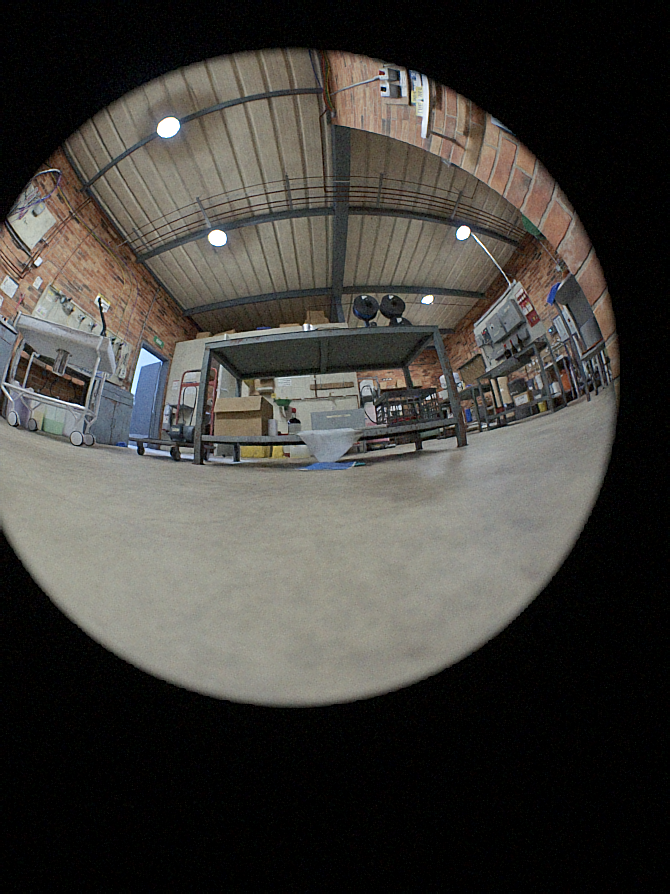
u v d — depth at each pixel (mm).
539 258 1628
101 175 1148
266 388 3528
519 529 65
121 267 2565
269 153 1679
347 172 1794
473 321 4543
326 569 111
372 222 2725
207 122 1075
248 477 685
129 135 781
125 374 2773
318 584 92
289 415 3511
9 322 583
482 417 2435
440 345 1170
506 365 1758
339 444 1057
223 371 3112
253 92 748
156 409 3747
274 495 396
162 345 3942
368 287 4225
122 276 2632
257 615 61
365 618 53
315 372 1907
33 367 1138
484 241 2440
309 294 4333
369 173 1897
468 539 95
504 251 2430
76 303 1771
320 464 992
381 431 1051
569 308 546
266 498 367
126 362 2858
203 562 113
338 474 699
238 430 1231
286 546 157
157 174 1616
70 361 1120
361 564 111
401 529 161
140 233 2497
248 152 1634
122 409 2339
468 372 3121
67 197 917
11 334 628
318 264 3715
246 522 223
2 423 324
